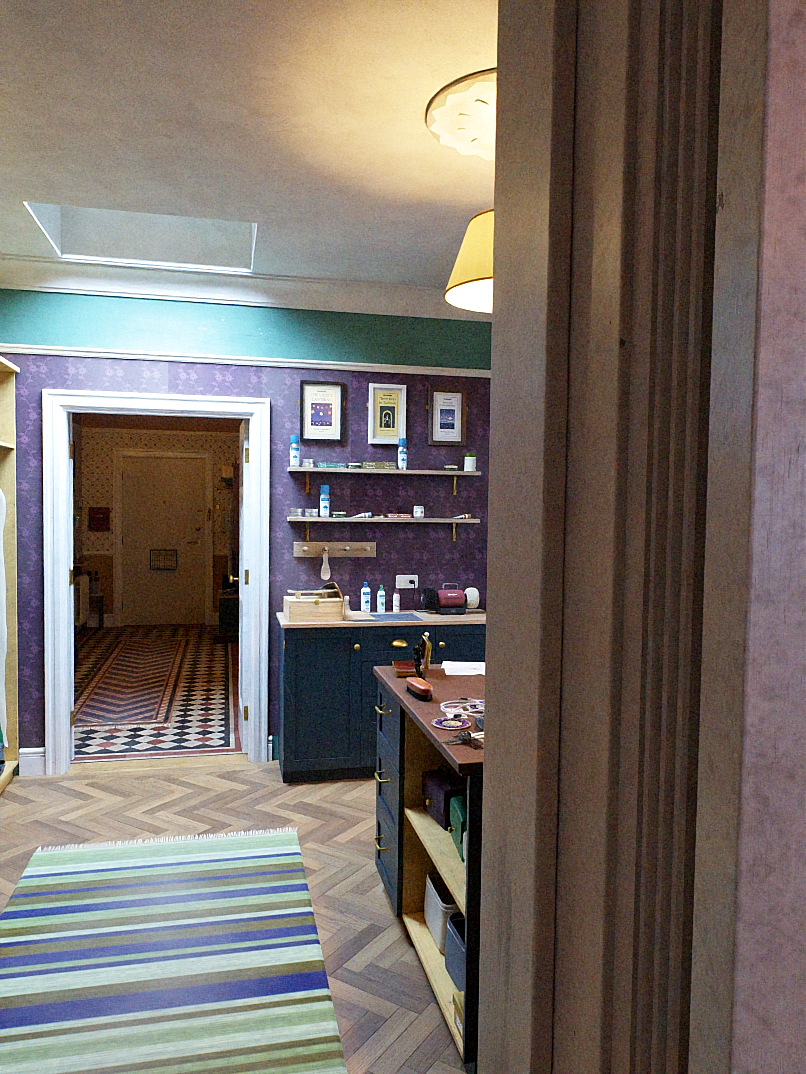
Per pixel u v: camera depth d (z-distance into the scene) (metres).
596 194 0.319
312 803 4.046
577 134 0.336
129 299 4.401
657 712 0.294
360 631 4.330
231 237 4.364
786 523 0.206
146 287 4.392
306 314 4.625
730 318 0.221
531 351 0.357
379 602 4.692
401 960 2.673
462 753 2.087
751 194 0.208
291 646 4.249
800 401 0.204
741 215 0.215
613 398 0.304
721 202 0.230
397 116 2.595
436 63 2.278
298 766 4.290
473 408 4.881
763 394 0.204
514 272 0.379
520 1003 0.368
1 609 4.231
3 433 4.251
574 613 0.337
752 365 0.205
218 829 3.712
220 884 3.172
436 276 4.429
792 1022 0.212
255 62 2.286
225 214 3.511
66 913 2.935
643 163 0.292
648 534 0.294
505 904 0.388
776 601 0.207
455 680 2.941
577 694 0.334
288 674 4.253
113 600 9.468
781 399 0.204
